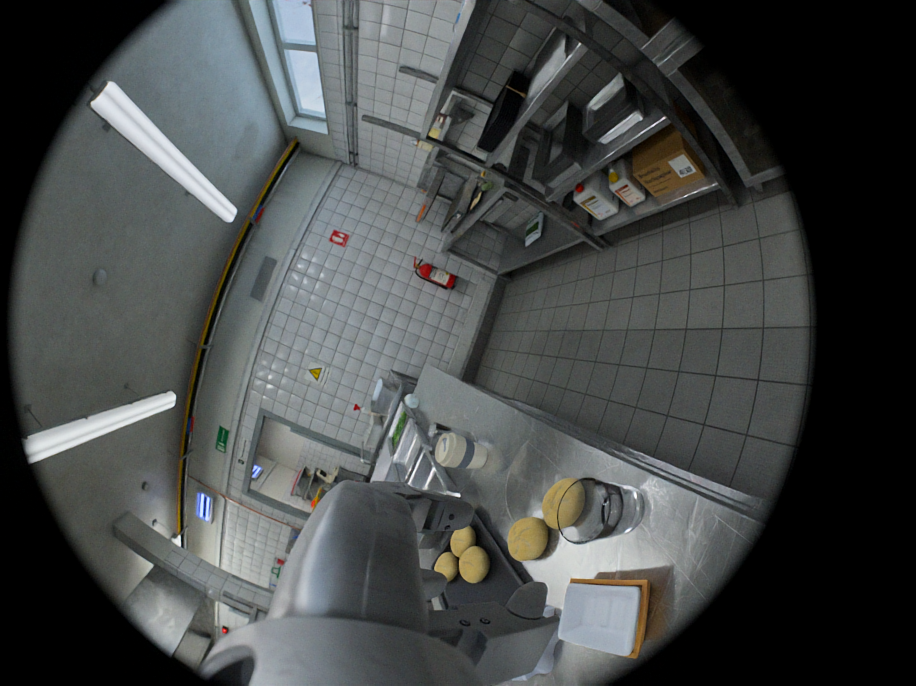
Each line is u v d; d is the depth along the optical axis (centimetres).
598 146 96.4
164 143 82.7
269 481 488.1
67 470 72.7
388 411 243.0
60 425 58.6
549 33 75.5
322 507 7.5
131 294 132.2
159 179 118.7
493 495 56.5
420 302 299.8
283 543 267.7
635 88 60.9
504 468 57.9
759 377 43.3
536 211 249.5
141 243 127.1
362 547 5.7
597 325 150.7
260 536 262.9
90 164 60.4
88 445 97.3
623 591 15.2
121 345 131.7
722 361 61.7
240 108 157.3
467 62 116.1
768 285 43.9
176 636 68.8
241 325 269.4
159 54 59.2
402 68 132.1
